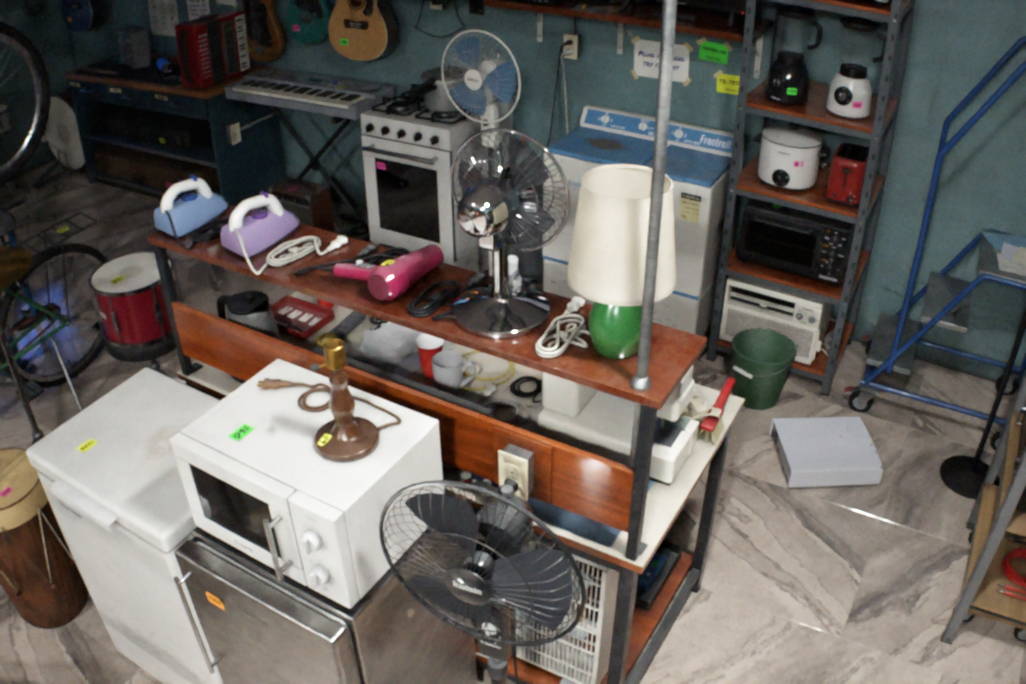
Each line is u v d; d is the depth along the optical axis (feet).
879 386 11.316
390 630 5.998
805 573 9.294
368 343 8.395
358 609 5.578
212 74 15.294
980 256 10.257
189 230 7.348
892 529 9.802
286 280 6.680
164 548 6.038
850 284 11.015
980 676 7.978
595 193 5.119
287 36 15.823
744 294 12.172
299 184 15.569
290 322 8.882
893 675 8.088
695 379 12.323
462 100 11.902
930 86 10.735
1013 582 8.174
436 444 5.921
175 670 7.405
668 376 5.643
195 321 7.603
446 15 13.946
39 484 7.778
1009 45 9.915
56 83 19.232
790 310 11.785
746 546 9.662
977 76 10.335
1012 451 8.307
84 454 6.691
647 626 8.253
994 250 10.391
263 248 7.044
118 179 17.866
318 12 14.686
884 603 8.879
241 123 16.083
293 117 16.757
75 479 6.441
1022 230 10.972
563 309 6.319
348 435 5.537
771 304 11.914
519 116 14.238
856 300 12.767
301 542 5.179
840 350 12.337
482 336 6.027
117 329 9.833
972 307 11.886
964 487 10.267
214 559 5.918
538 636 7.563
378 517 5.510
